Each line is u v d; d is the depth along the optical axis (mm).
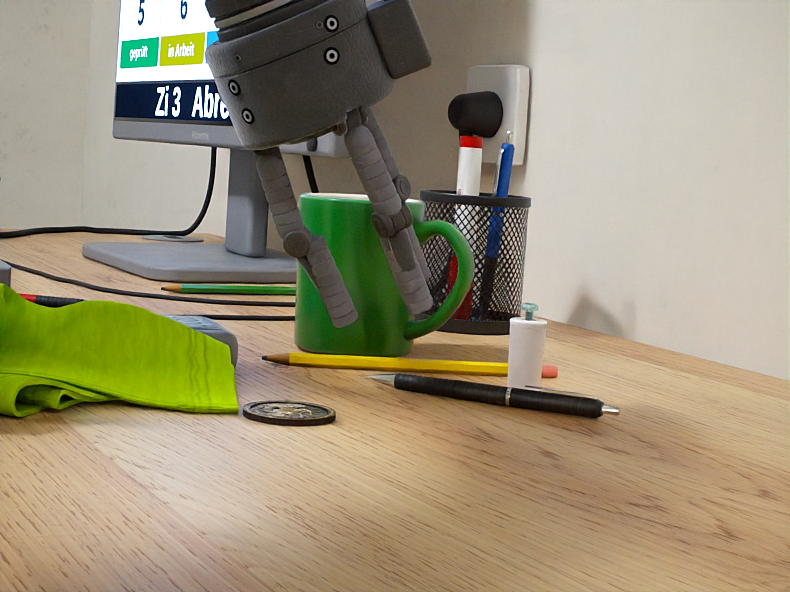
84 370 674
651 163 1013
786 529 512
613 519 514
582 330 1062
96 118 2288
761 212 910
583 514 518
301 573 425
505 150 983
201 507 492
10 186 2301
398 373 751
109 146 2218
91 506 481
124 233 1682
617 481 575
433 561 448
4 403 604
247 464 562
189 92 1336
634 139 1031
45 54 2299
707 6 956
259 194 1320
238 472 547
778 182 896
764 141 907
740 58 927
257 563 432
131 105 1481
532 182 1151
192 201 1868
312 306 851
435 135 1292
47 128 2318
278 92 647
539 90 1142
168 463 553
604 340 1013
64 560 418
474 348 929
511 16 1178
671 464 613
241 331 934
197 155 1853
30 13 2276
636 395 787
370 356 848
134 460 553
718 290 949
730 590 434
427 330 857
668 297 996
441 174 1283
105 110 2241
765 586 439
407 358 867
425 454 603
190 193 1876
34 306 747
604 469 596
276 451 589
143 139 1454
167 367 707
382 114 1385
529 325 760
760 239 911
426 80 1308
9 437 575
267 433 623
